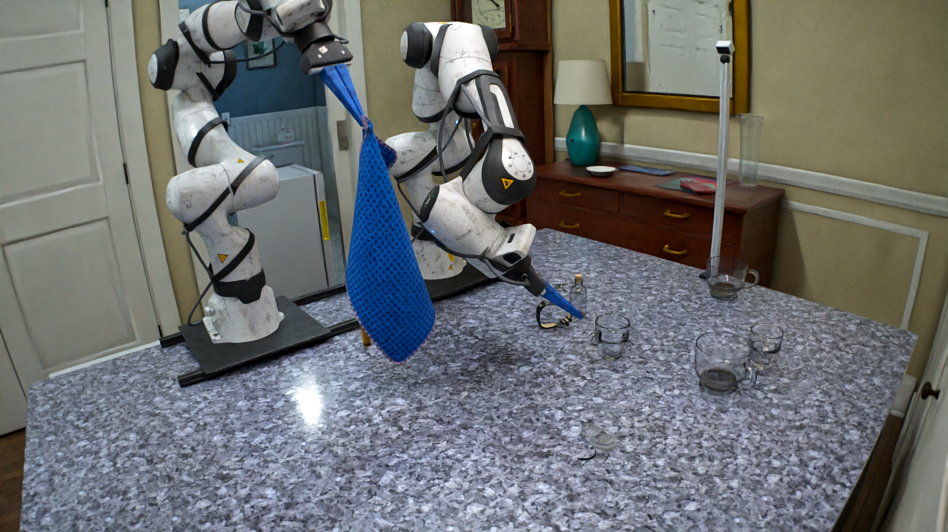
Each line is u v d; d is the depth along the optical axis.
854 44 1.658
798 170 1.986
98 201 2.065
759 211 1.913
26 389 1.974
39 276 1.948
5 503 1.558
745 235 1.857
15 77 1.710
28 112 1.776
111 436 0.867
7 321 1.878
